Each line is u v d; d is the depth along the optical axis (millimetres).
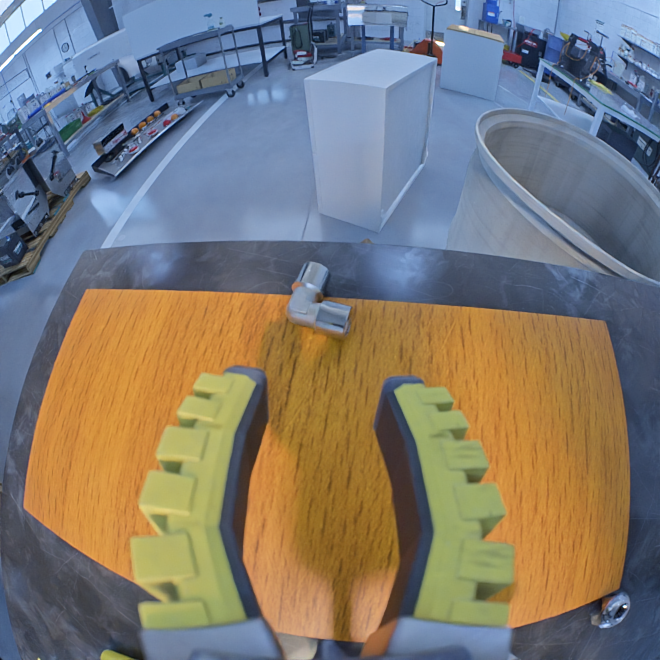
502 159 721
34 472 130
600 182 627
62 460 136
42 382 166
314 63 3222
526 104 2691
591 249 348
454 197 1713
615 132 1589
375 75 1012
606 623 58
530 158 715
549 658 66
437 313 173
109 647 76
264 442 144
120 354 172
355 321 174
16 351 1373
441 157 1944
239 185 1880
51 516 117
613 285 179
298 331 172
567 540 103
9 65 3006
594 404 137
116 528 119
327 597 105
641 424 127
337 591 107
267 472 137
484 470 67
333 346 167
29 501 119
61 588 93
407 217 1632
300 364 163
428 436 76
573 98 3156
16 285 1694
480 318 170
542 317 167
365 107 1029
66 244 1825
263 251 207
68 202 2054
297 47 3375
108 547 113
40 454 137
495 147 673
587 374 147
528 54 3698
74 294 205
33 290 1628
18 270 1764
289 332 173
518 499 120
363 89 964
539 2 2731
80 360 171
